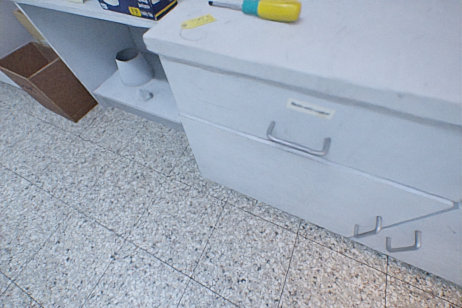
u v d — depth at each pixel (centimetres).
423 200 33.6
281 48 26.8
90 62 99.6
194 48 28.5
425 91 21.0
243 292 65.1
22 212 85.2
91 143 102.5
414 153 27.6
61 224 81.3
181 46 29.3
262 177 54.2
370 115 25.9
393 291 62.5
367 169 34.3
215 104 38.2
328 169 38.2
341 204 47.1
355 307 61.1
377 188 36.4
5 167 98.4
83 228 79.8
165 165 92.5
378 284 63.7
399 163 30.2
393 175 32.8
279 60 25.5
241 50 27.3
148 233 77.0
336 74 23.4
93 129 107.5
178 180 88.0
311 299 62.9
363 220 48.8
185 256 71.9
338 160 35.7
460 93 20.5
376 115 25.5
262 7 29.6
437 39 25.5
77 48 92.1
